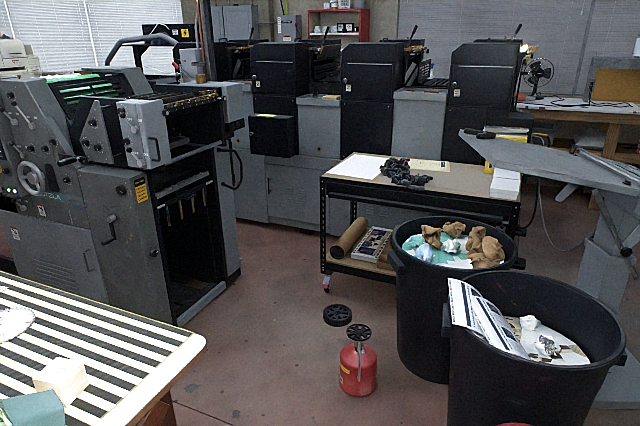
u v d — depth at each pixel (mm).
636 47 3842
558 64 4305
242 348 2399
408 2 4656
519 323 1762
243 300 2819
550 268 3136
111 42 6516
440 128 2889
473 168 2692
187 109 2189
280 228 3814
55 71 7219
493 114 2717
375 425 1927
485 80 2661
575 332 1677
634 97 4040
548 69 4129
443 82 3190
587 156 1987
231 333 2517
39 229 2458
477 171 2636
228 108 2405
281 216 3686
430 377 2133
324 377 2194
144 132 1886
